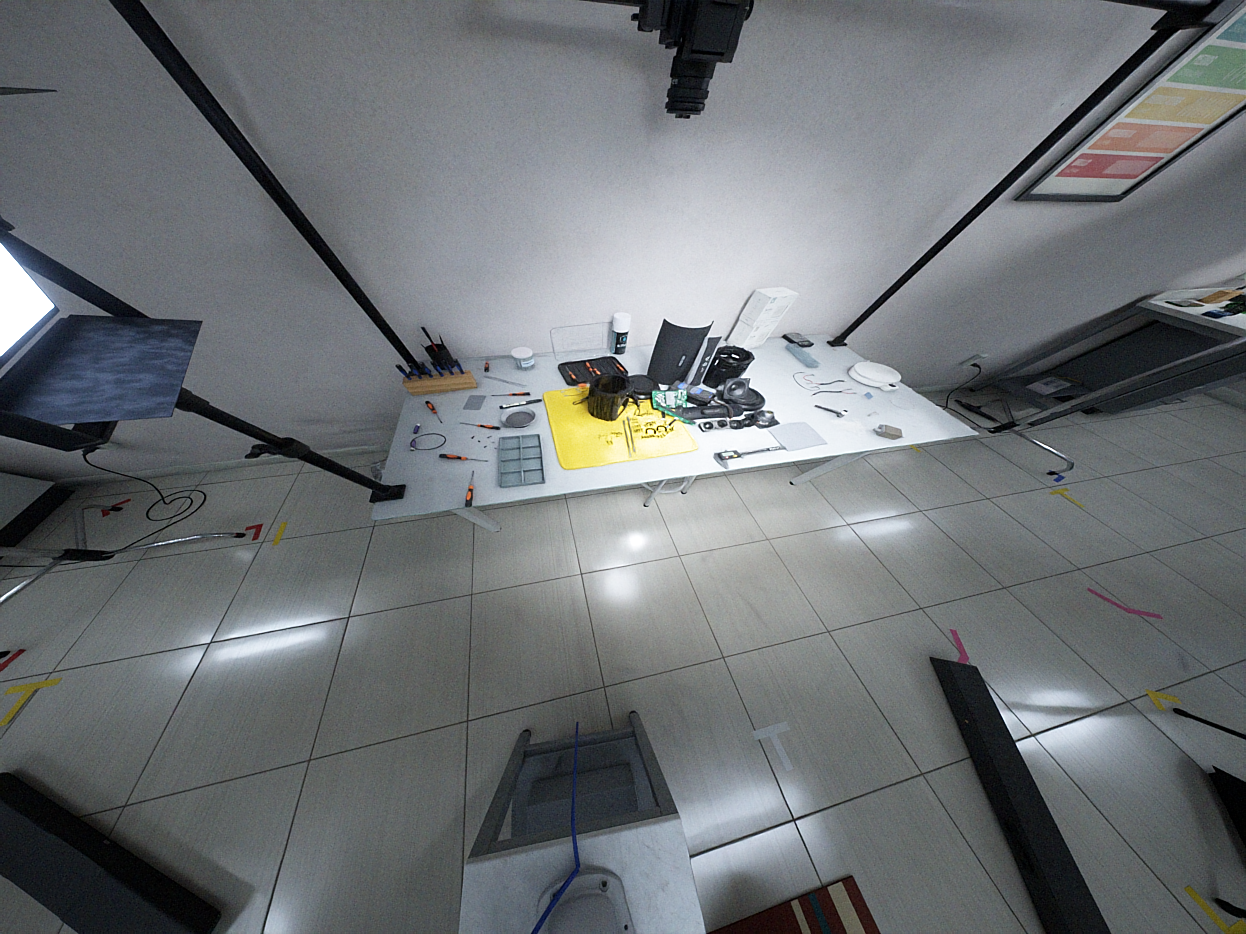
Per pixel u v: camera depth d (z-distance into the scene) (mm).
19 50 424
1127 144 804
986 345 1705
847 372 1119
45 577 1141
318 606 1108
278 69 475
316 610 1099
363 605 1116
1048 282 1287
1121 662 1082
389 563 1222
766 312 1035
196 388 1021
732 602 1170
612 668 1015
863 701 981
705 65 451
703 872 745
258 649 1015
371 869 730
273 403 1149
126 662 979
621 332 1041
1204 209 1066
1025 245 1075
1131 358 1869
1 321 241
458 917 691
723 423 868
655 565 1257
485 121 566
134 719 890
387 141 568
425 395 939
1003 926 709
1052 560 1337
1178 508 1557
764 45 539
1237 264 1406
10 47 421
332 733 886
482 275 834
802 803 827
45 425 207
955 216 920
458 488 711
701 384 1033
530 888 463
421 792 816
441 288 848
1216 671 1074
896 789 851
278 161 567
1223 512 1550
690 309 1079
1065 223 1017
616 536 1338
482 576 1201
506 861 479
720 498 1495
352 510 1376
